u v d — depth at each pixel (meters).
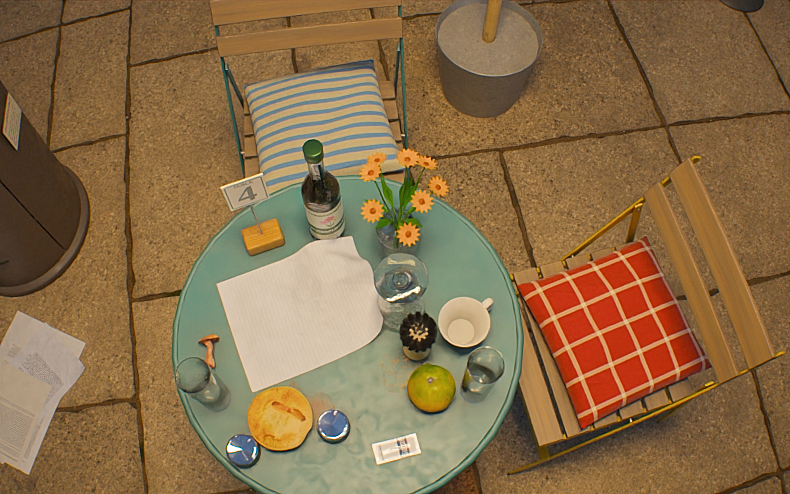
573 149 2.238
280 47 1.542
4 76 2.378
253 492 1.814
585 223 2.133
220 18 1.479
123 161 2.217
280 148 1.627
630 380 1.417
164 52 2.400
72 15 2.490
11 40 2.454
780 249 2.102
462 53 2.085
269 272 1.287
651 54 2.408
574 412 1.454
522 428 1.884
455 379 1.210
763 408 1.897
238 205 1.163
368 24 1.531
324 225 1.228
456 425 1.178
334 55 2.385
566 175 2.199
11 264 1.874
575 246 2.102
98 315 2.005
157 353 1.962
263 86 1.716
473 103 2.196
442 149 2.233
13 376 1.919
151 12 2.481
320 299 1.248
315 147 1.057
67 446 1.845
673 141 2.260
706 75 2.377
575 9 2.487
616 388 1.412
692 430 1.874
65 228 1.997
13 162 1.656
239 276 1.283
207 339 1.203
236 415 1.182
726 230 2.127
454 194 2.169
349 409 1.189
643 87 2.346
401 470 1.148
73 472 1.816
